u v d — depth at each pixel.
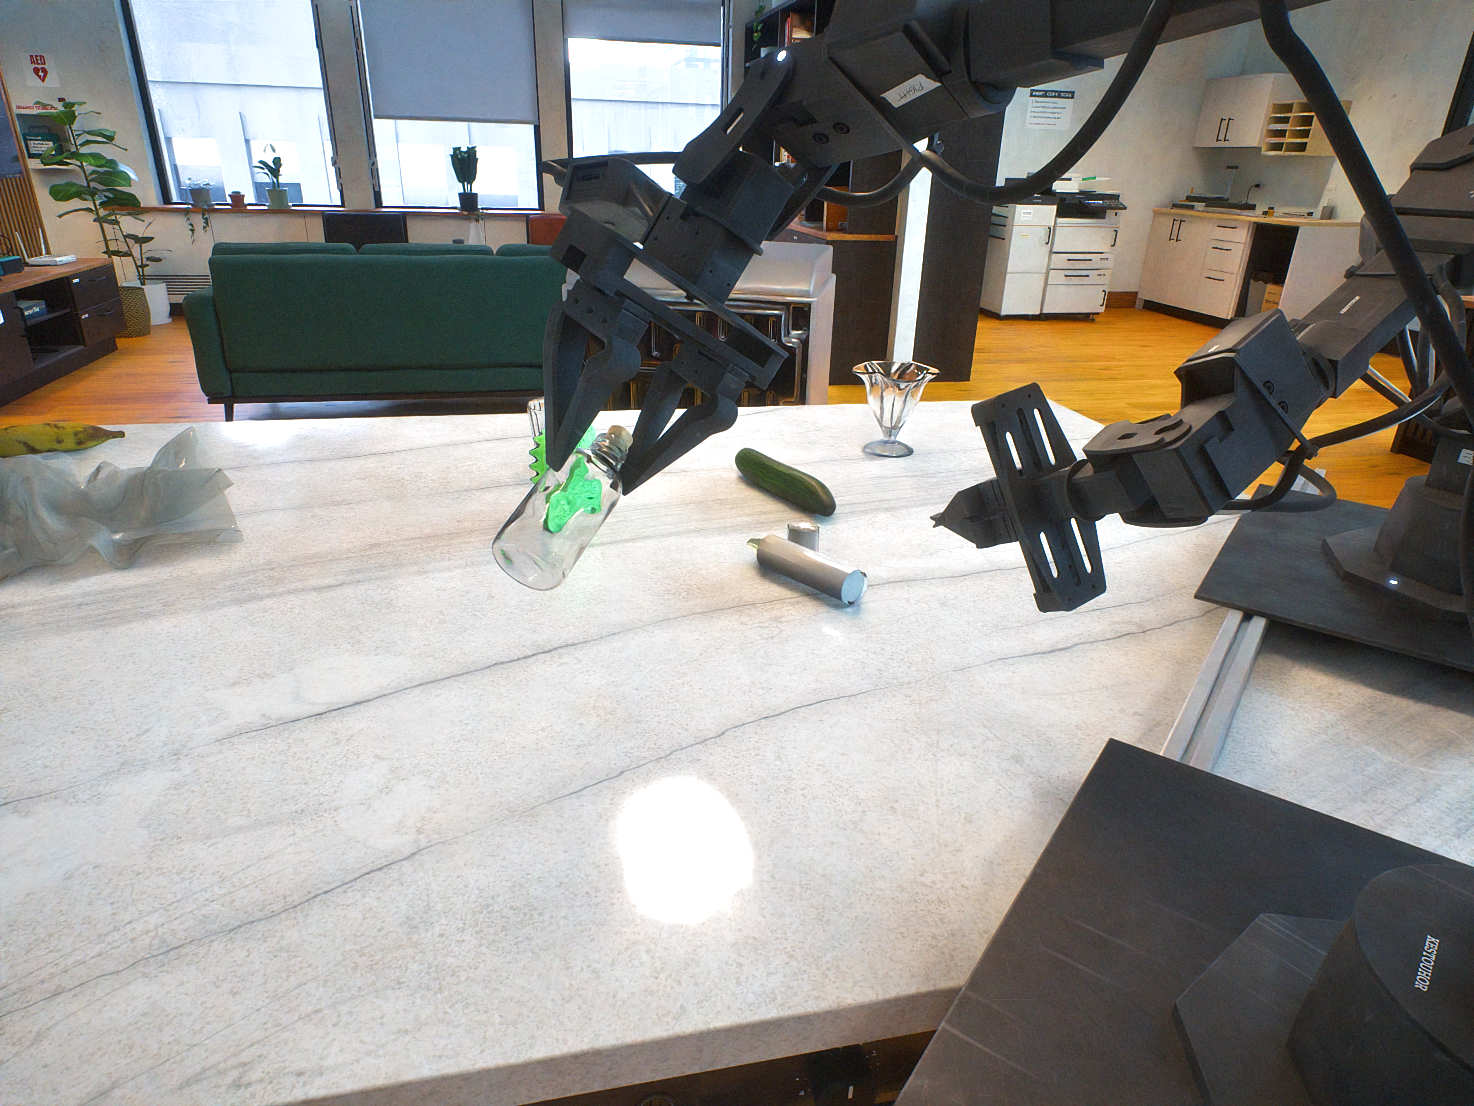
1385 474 4.056
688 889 0.507
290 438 1.258
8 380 4.375
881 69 0.369
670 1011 0.435
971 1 0.354
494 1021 0.427
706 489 1.114
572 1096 0.458
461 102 6.834
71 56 6.181
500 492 1.084
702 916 0.490
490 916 0.486
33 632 0.749
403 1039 0.417
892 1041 0.494
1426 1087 0.301
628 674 0.714
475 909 0.490
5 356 4.362
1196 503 0.491
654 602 0.830
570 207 0.409
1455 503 0.787
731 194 0.437
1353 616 0.762
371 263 3.925
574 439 0.444
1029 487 0.587
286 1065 0.404
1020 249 7.435
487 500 1.058
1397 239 0.291
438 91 6.773
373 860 0.521
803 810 0.571
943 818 0.568
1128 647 0.777
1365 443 4.514
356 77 6.577
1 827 0.537
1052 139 7.833
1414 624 0.752
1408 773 0.624
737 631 0.784
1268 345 0.499
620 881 0.512
